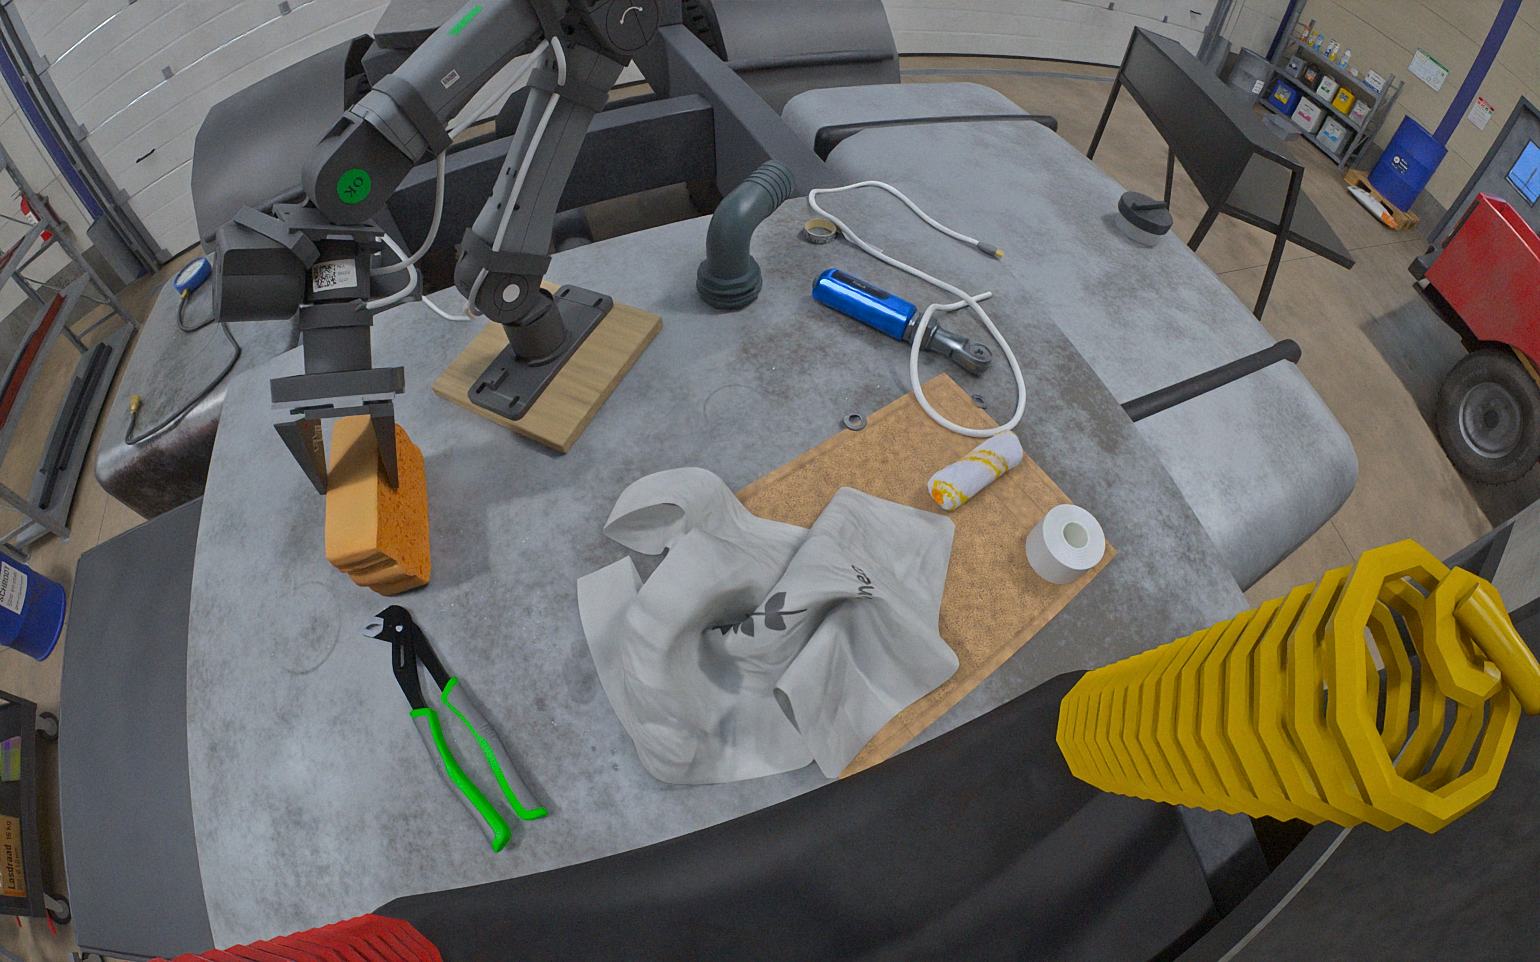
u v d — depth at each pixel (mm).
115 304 2013
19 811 735
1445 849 64
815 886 320
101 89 1460
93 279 1815
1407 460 1732
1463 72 1880
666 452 551
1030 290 738
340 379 356
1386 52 2632
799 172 847
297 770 381
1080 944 284
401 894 338
